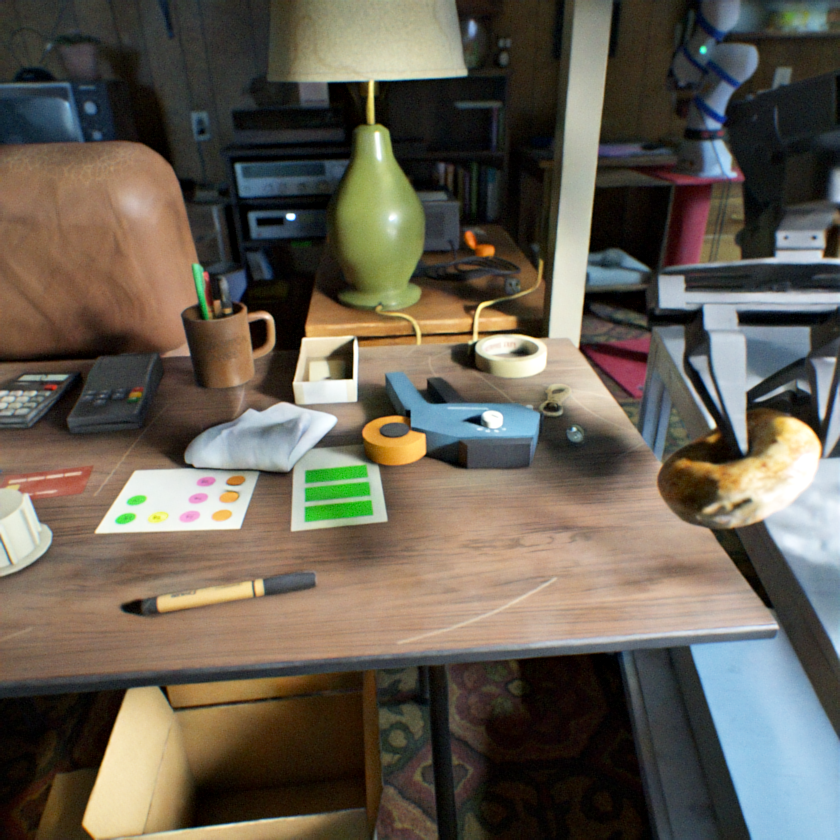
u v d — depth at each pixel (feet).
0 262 3.155
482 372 2.998
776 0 9.652
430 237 4.919
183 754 3.535
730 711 3.301
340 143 9.090
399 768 3.956
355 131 3.643
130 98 9.651
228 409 2.729
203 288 2.743
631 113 10.280
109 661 1.594
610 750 4.032
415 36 3.113
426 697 4.301
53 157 3.104
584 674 4.527
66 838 3.554
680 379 2.997
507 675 4.532
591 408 2.676
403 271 3.902
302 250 10.909
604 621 1.675
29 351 3.504
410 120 10.022
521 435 2.277
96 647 1.633
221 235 9.161
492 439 2.274
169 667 1.575
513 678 4.510
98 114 8.323
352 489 2.200
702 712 3.421
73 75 8.298
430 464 2.333
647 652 4.057
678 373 3.032
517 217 10.632
